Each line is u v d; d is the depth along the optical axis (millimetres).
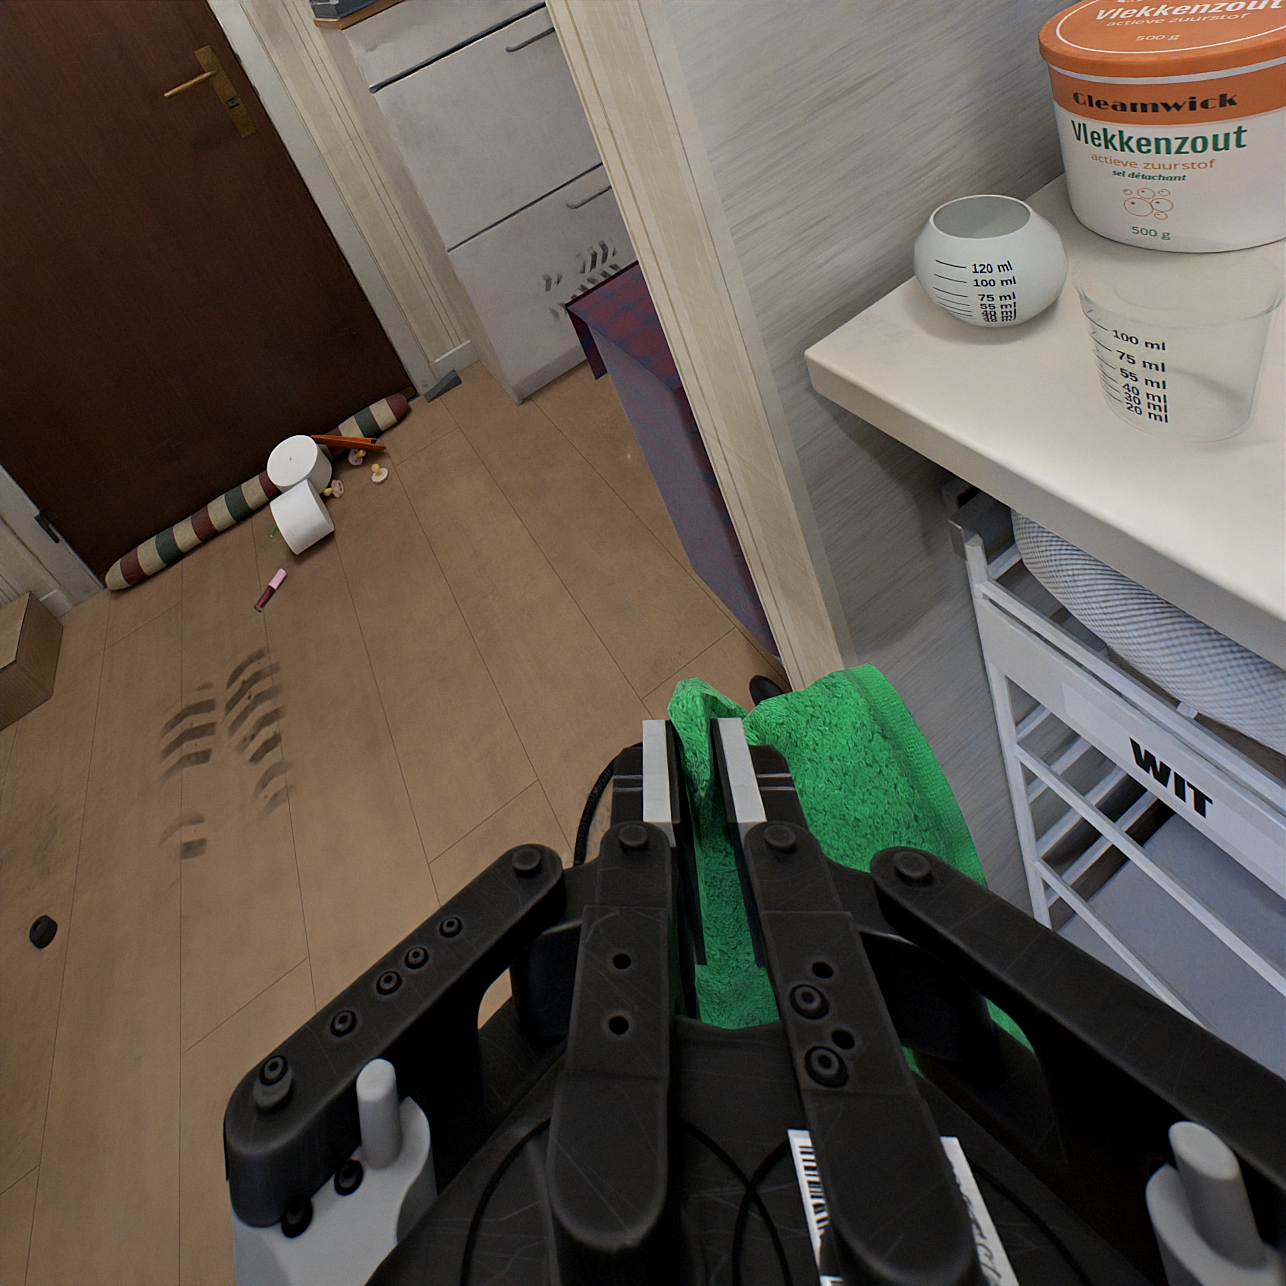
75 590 1806
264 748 1283
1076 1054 84
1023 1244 67
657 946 97
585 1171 71
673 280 478
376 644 1381
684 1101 84
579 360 1875
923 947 102
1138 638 383
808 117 409
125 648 1626
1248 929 651
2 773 1458
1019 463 313
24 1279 827
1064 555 424
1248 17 334
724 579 940
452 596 1408
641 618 1223
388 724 1234
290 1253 80
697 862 155
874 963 106
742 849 126
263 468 1924
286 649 1452
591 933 101
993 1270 66
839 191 431
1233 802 381
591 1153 72
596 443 1612
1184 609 269
